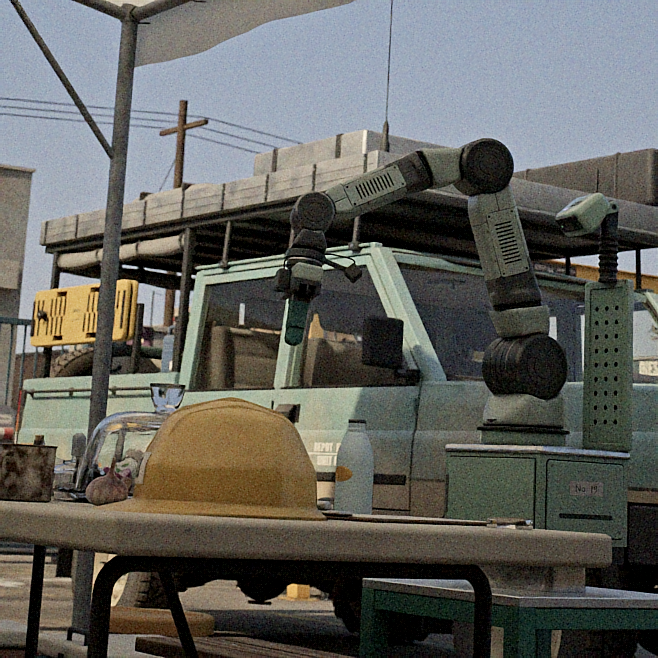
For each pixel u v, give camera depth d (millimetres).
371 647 3035
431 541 2228
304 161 8278
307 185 7872
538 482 2929
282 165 8433
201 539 2046
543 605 2782
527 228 8097
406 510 6888
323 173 7783
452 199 7656
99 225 9502
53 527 2121
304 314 3032
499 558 2284
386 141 7562
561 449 2960
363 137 7913
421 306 9346
